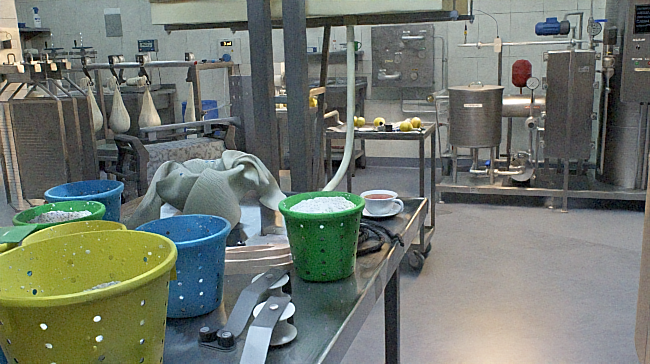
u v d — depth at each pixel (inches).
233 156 72.71
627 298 123.96
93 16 286.46
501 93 191.23
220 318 45.87
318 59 256.20
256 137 79.66
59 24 293.51
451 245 159.28
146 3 276.06
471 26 233.85
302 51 75.54
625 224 170.98
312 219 49.38
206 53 272.10
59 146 134.69
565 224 173.02
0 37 135.60
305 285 51.21
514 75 213.90
